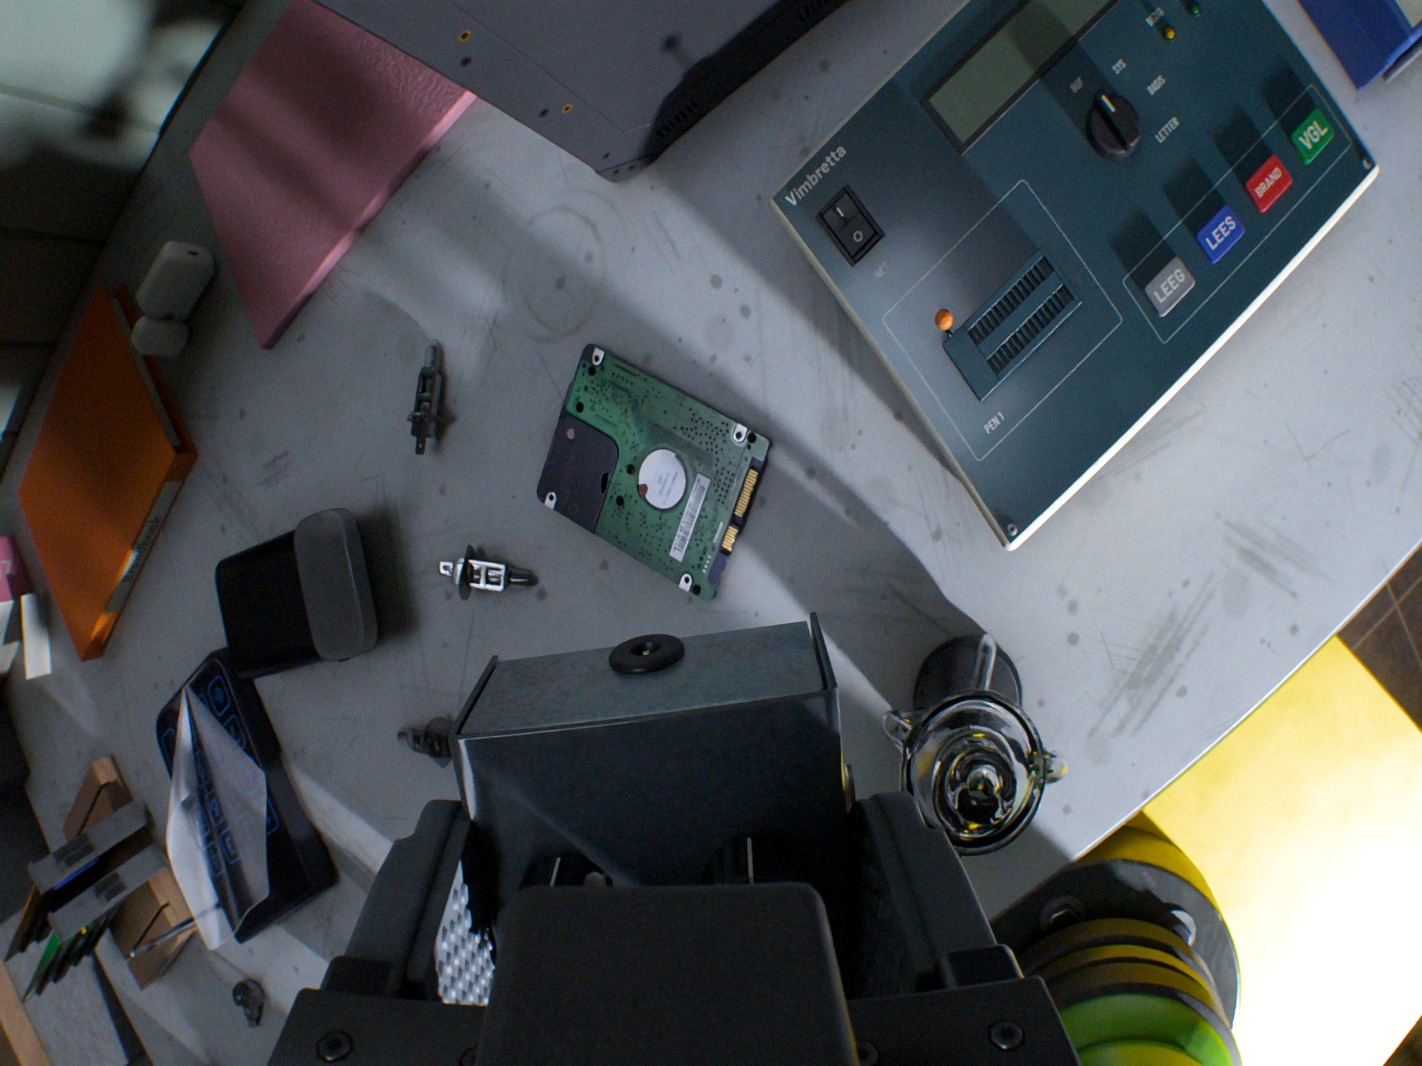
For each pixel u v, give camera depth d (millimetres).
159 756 554
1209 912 380
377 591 469
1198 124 278
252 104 468
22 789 657
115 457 516
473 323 436
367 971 104
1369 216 294
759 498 396
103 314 513
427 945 113
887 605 380
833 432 382
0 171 419
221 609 462
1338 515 311
